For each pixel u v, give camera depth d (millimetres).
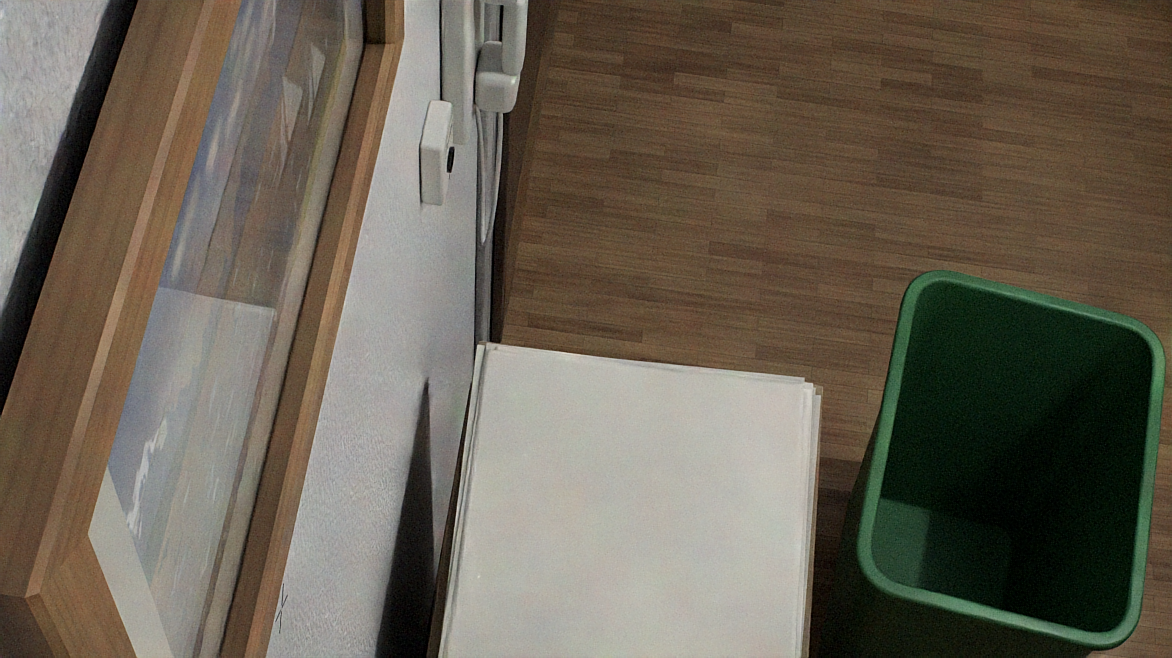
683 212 2573
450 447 2148
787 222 2576
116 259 482
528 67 2203
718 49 2732
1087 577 1930
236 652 804
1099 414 2049
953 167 2646
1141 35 2807
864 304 2513
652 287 2504
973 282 1941
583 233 2543
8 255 476
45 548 440
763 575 1557
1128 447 1910
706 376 1655
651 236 2548
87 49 520
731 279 2520
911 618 1824
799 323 2490
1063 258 2576
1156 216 2626
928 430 2194
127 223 488
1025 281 2551
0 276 472
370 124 962
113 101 509
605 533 1568
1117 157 2677
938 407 2147
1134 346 1940
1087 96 2734
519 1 1430
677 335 2467
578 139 2627
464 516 1568
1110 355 1974
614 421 1625
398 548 1672
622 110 2660
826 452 2389
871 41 2761
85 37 517
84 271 479
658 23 2751
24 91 471
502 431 1612
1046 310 1938
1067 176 2652
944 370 2080
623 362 1658
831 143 2654
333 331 917
